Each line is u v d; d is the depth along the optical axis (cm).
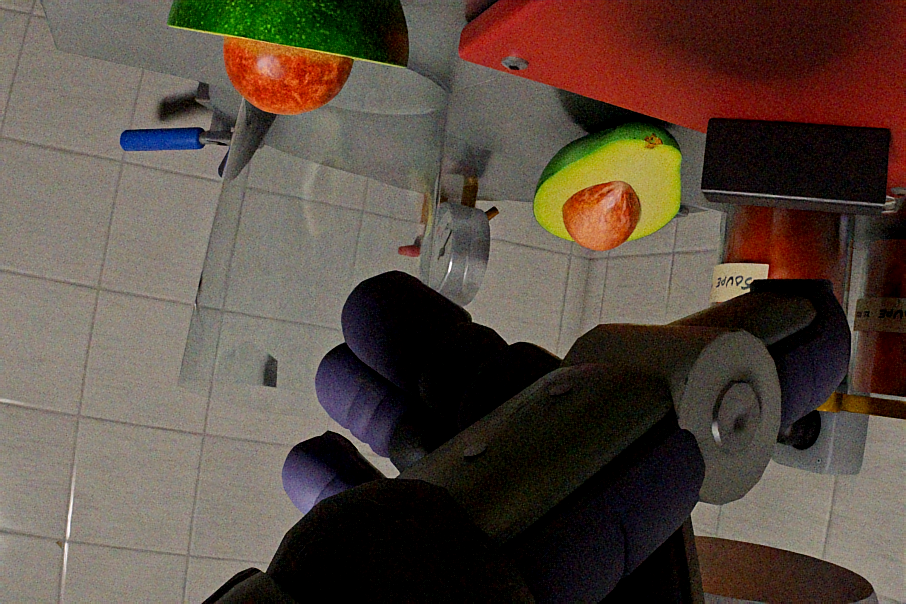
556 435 6.8
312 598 5.5
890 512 62.5
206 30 19.9
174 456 94.2
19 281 88.0
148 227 94.1
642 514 6.7
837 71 24.4
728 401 7.5
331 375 13.0
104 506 90.6
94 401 90.8
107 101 92.6
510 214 112.5
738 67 25.7
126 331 92.7
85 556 89.3
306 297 101.3
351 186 104.1
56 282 89.7
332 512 6.1
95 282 91.5
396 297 11.6
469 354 10.9
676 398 7.2
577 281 116.1
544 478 6.4
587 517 6.4
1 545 85.5
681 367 7.3
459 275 71.3
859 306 53.5
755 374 7.8
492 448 6.8
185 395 95.1
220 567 95.6
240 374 97.8
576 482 6.5
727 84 27.4
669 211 41.3
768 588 21.0
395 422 12.5
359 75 37.8
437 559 5.6
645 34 24.5
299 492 13.2
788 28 22.1
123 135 85.2
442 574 5.6
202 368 96.0
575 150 38.5
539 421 7.0
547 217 43.4
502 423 7.2
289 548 6.0
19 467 86.9
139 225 93.7
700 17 22.5
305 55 22.0
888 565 61.4
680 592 7.9
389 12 22.0
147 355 93.5
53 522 88.1
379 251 105.2
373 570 5.5
